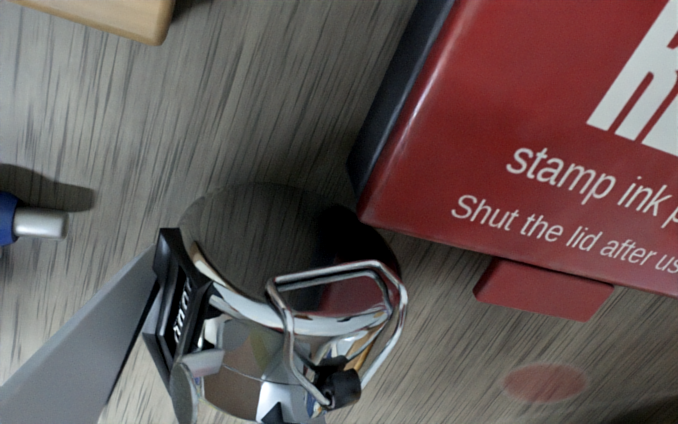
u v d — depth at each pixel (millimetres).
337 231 111
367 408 176
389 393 173
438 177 102
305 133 116
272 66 107
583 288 127
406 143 97
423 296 150
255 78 108
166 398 159
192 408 82
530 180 106
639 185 111
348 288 98
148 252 102
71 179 114
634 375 188
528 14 87
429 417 184
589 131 102
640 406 200
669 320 173
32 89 103
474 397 181
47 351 78
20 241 121
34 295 130
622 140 104
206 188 121
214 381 95
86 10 85
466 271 147
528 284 123
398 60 104
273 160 119
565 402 191
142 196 119
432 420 185
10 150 109
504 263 118
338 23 104
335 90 112
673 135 105
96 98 105
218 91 108
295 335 88
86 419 73
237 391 95
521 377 179
